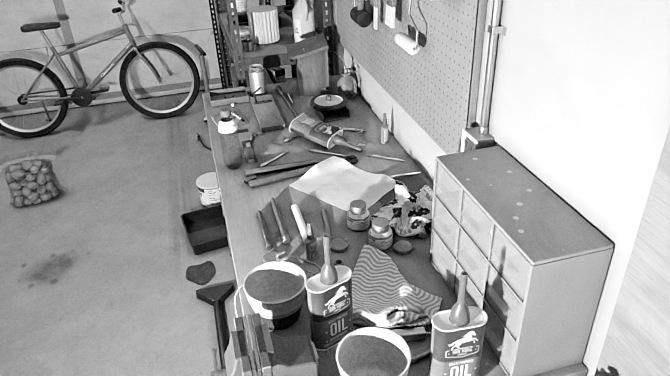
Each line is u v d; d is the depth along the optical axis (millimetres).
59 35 4445
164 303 2649
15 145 4189
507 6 1170
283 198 1700
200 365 2320
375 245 1455
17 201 3399
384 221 1450
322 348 1179
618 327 973
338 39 2456
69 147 4120
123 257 2965
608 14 894
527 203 1088
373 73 2053
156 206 3380
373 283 1351
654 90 830
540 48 1084
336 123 2141
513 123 1227
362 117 2177
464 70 1352
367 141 2000
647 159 867
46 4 4311
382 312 1206
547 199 1096
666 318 859
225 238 2968
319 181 1776
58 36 4446
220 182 1798
